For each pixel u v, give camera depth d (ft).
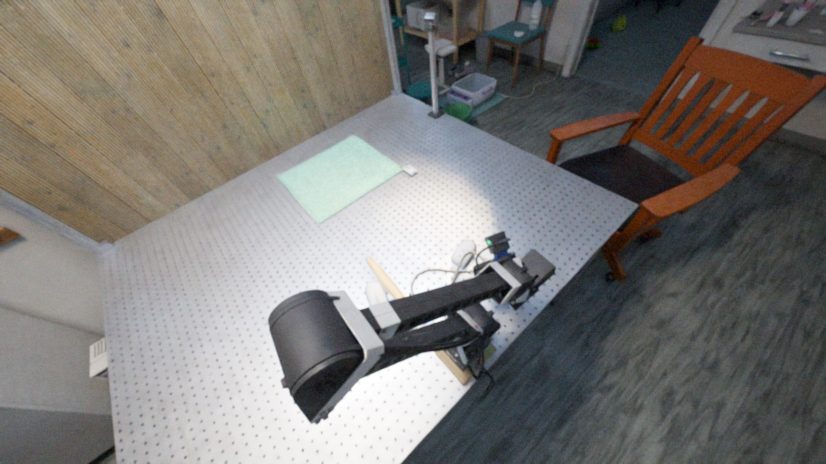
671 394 4.116
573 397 4.236
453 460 3.961
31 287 3.699
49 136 2.801
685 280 5.093
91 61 2.705
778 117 3.367
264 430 2.168
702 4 12.181
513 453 3.929
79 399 3.755
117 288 3.188
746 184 6.205
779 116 3.358
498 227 3.073
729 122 3.834
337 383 0.894
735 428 3.810
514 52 10.895
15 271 3.507
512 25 9.393
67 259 3.762
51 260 3.663
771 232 5.454
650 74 9.337
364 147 4.243
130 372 2.575
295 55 3.788
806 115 6.298
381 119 4.692
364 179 3.796
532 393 4.330
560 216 3.055
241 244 3.367
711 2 12.195
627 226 3.926
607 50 10.698
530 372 4.504
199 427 2.235
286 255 3.183
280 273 3.043
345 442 2.060
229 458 2.086
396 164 3.908
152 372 2.551
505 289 1.647
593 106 8.637
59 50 2.553
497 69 10.834
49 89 2.639
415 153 4.028
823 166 6.249
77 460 4.108
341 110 4.676
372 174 3.840
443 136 4.195
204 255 3.332
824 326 4.402
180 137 3.486
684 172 6.623
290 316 0.859
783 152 6.630
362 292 2.785
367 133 4.488
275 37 3.533
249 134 3.975
